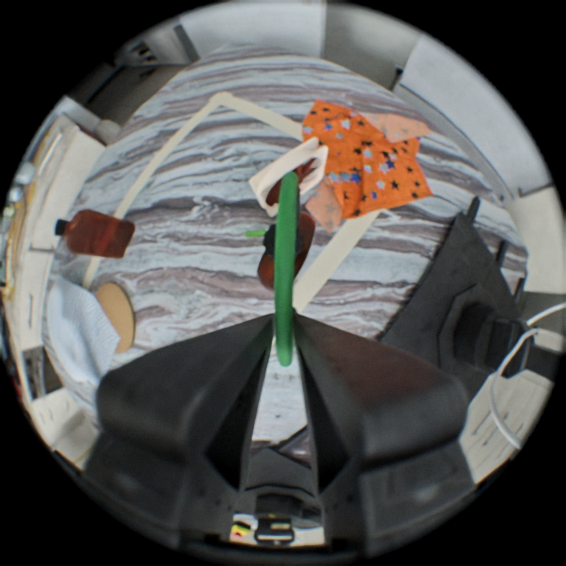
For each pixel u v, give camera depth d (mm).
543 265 384
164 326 404
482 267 323
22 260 301
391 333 345
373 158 352
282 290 79
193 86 388
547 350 93
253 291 387
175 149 394
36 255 389
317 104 365
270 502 328
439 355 333
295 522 288
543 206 247
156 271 402
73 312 348
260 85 374
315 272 378
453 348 325
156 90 1163
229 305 391
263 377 74
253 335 60
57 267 442
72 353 345
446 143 343
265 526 261
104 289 405
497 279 318
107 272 415
